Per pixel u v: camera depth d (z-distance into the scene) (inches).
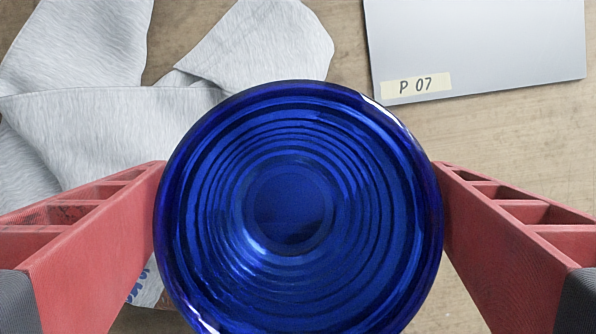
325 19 11.13
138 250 4.21
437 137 11.72
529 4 11.20
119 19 10.27
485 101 11.64
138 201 4.21
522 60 11.41
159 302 11.12
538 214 3.74
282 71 10.39
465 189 4.13
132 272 4.06
